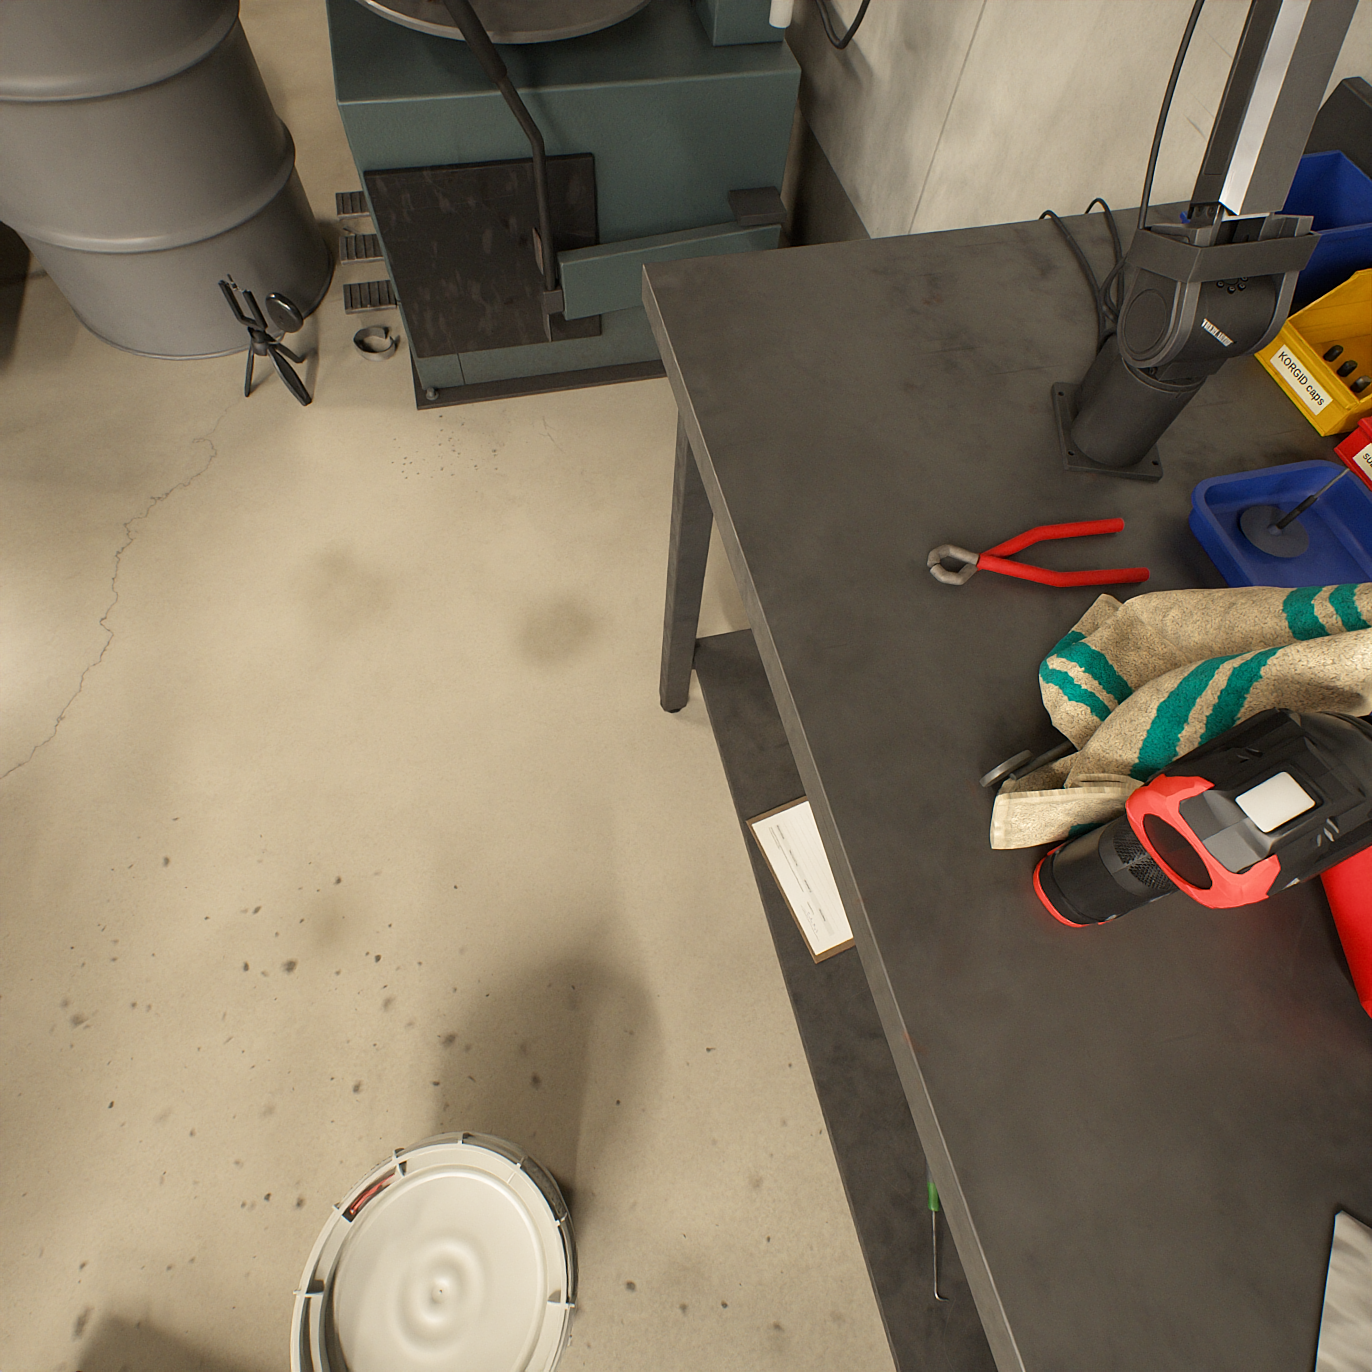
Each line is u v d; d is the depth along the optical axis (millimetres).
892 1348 940
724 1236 1143
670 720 1520
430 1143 952
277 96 2425
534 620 1608
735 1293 1114
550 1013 1269
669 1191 1165
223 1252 1109
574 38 1461
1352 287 685
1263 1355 393
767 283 750
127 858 1348
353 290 1751
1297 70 473
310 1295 878
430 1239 930
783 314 730
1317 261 730
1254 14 478
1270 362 721
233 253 1754
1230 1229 415
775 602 581
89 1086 1192
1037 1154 425
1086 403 653
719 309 729
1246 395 710
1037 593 597
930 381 699
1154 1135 432
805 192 2059
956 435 670
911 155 1553
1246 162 498
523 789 1441
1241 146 496
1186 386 585
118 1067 1205
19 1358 1055
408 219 1500
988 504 636
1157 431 623
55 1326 1069
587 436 1848
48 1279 1090
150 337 1843
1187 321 534
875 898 484
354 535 1684
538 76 1396
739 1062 1249
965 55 1346
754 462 644
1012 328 738
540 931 1327
